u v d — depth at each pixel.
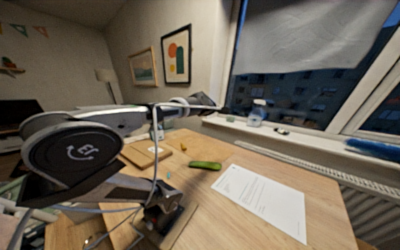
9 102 1.493
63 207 0.117
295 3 0.621
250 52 0.837
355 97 0.598
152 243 0.286
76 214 0.488
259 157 0.678
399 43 0.477
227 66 0.969
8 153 1.619
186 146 0.775
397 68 0.507
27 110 1.611
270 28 0.719
